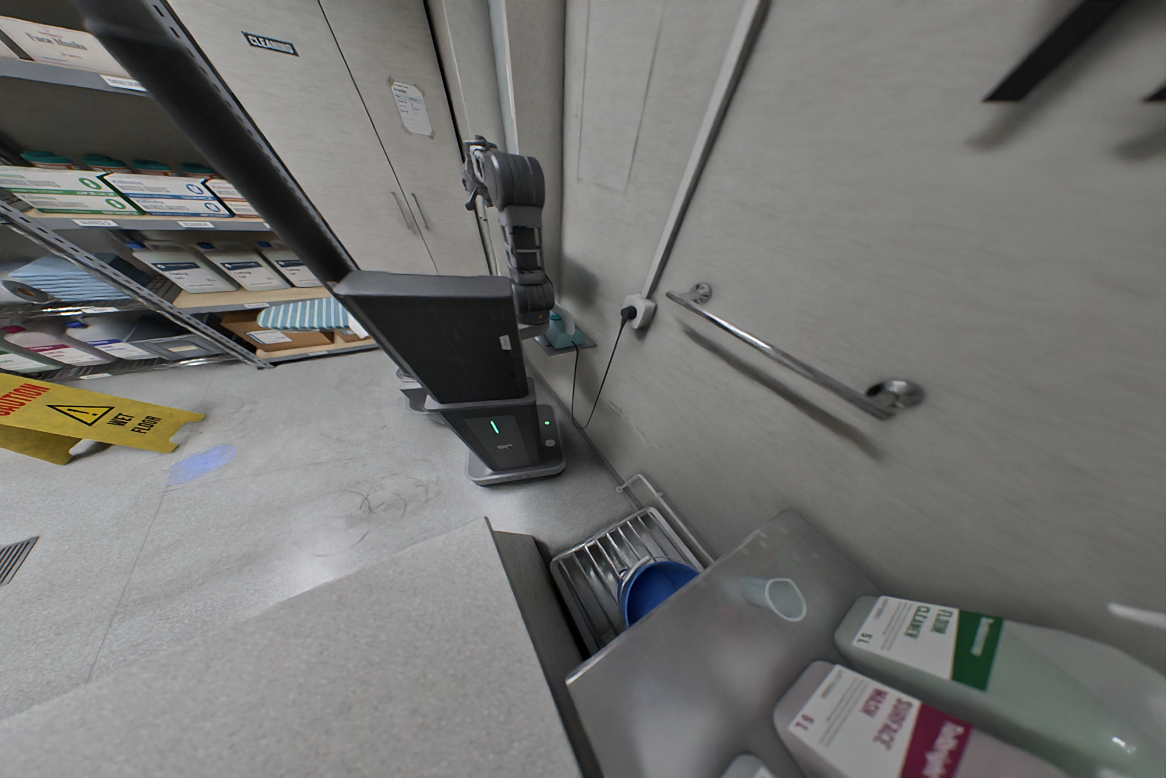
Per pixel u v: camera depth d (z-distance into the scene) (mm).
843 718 261
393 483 1231
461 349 427
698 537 894
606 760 268
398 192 1191
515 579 415
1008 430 253
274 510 1092
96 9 187
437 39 906
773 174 316
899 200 247
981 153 205
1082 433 221
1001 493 274
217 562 951
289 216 311
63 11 817
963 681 244
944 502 315
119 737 244
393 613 327
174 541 979
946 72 203
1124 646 251
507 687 295
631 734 282
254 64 807
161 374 1512
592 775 294
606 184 546
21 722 243
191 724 254
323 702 272
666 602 374
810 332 355
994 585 310
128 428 1119
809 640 359
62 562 901
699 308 409
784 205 320
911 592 392
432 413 1269
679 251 470
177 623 834
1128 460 210
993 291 227
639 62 388
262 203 294
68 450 1126
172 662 279
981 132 202
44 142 968
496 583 362
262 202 293
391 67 915
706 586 390
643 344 680
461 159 1190
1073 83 170
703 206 401
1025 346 226
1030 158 191
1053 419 230
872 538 405
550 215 726
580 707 291
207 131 243
